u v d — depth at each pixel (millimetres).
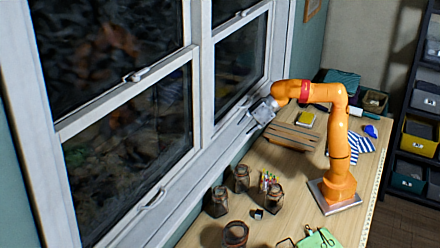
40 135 710
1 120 642
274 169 1750
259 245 1387
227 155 1560
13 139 670
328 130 1383
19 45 633
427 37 2671
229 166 1669
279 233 1444
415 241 2486
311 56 2662
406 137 2531
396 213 2679
